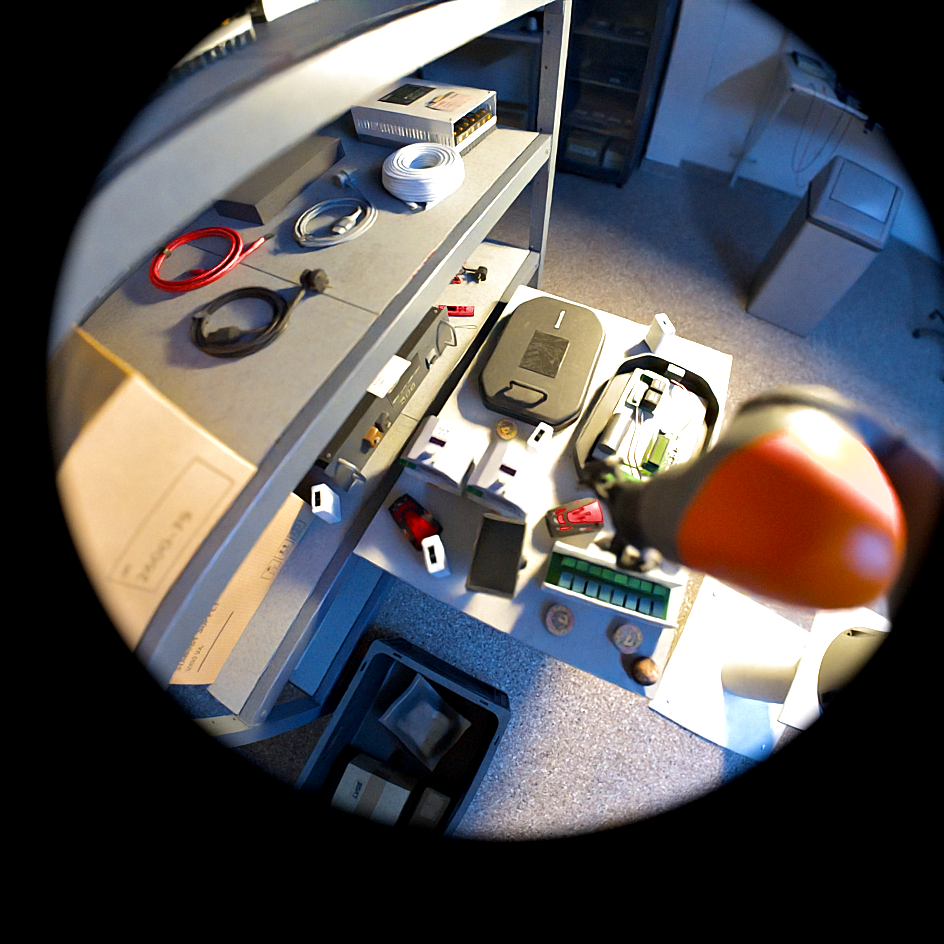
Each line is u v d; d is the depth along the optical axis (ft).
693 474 0.981
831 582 0.631
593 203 8.400
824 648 2.447
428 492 2.635
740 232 7.996
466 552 2.434
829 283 5.493
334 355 1.941
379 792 2.912
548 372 2.976
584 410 2.980
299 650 2.348
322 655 3.231
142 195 0.784
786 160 7.991
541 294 3.630
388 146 3.051
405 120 2.786
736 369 6.079
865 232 4.699
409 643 4.041
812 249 5.290
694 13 6.266
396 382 2.910
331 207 2.594
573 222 8.020
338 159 2.941
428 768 3.405
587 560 2.331
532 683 3.902
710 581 4.400
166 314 2.099
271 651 2.251
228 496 1.505
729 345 6.337
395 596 4.355
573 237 7.757
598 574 2.278
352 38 1.143
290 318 2.072
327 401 1.807
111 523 1.039
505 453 2.398
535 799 3.290
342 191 2.723
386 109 2.796
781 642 4.000
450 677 3.308
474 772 2.845
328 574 2.527
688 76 7.254
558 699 3.818
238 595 2.163
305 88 1.067
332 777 3.284
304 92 1.070
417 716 3.432
